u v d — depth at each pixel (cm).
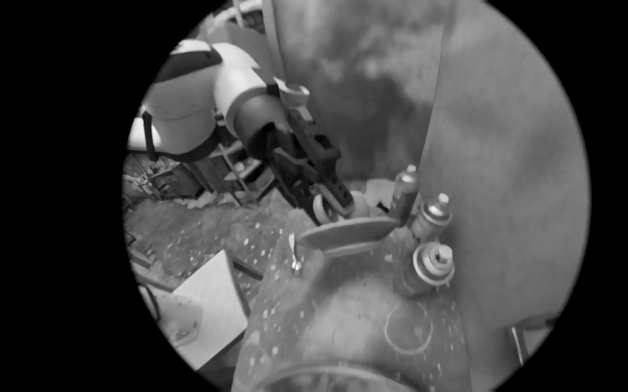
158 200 209.0
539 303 6.7
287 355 16.9
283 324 21.6
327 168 10.8
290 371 11.5
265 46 22.2
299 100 16.7
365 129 43.6
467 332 17.0
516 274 11.3
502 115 13.4
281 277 29.8
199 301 26.6
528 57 5.9
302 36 23.0
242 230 138.2
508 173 14.1
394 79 31.5
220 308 27.7
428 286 15.3
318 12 18.5
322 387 10.1
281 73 29.4
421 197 49.6
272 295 26.2
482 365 10.2
